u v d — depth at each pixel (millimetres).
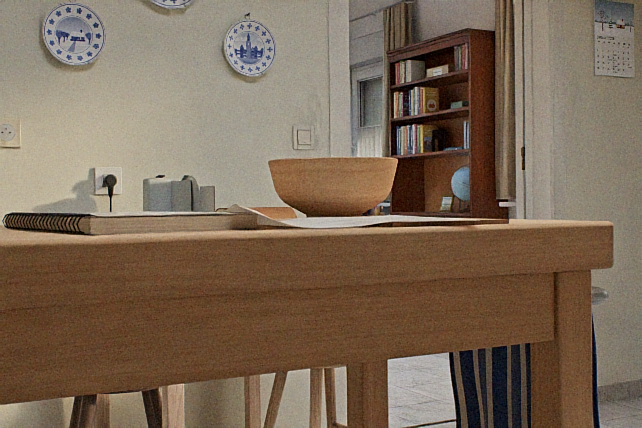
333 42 3033
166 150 2755
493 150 5736
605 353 3688
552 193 3531
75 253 573
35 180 2564
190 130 2793
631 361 3763
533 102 3601
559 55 3538
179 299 624
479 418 1079
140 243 594
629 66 3731
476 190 5671
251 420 2803
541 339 789
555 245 775
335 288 686
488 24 5960
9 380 569
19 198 2543
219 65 2838
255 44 2890
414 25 6758
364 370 1111
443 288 736
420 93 6195
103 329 598
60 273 568
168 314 620
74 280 573
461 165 6235
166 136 2755
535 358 822
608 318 3694
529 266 761
